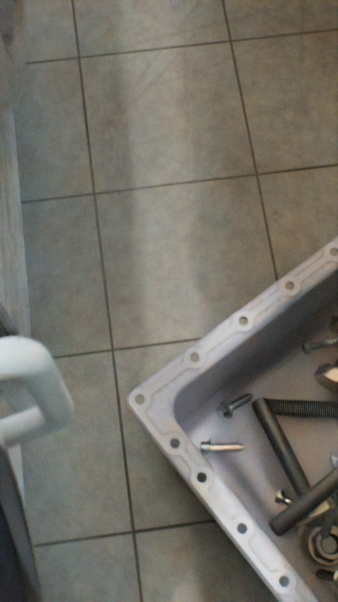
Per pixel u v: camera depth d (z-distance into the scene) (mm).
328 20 1055
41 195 964
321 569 797
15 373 365
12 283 776
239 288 924
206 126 998
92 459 855
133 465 854
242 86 1019
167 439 696
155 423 701
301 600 651
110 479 848
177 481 848
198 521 834
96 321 909
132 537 828
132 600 807
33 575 529
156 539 828
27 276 928
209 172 976
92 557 821
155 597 808
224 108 1007
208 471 687
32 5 1061
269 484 825
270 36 1046
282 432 813
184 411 812
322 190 968
